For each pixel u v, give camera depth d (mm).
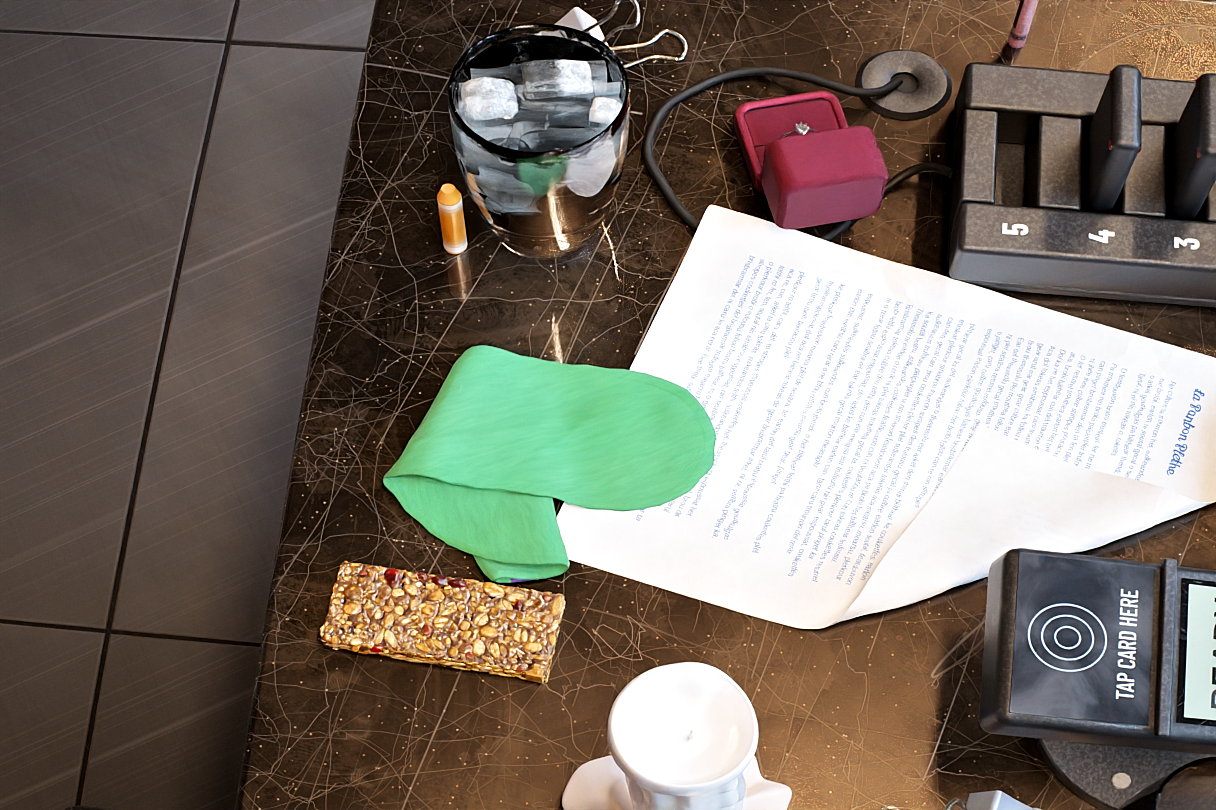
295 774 1146
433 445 1193
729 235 1254
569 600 1182
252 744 1151
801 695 1162
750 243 1253
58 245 2101
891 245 1260
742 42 1309
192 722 1929
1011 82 1241
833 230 1258
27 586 1974
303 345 2064
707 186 1273
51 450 2023
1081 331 1240
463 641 1159
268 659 1169
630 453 1210
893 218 1266
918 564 1173
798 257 1253
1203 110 1160
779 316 1243
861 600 1162
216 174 2131
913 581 1168
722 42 1309
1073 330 1240
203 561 1985
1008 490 1203
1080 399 1225
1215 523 1198
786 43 1309
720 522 1198
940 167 1254
